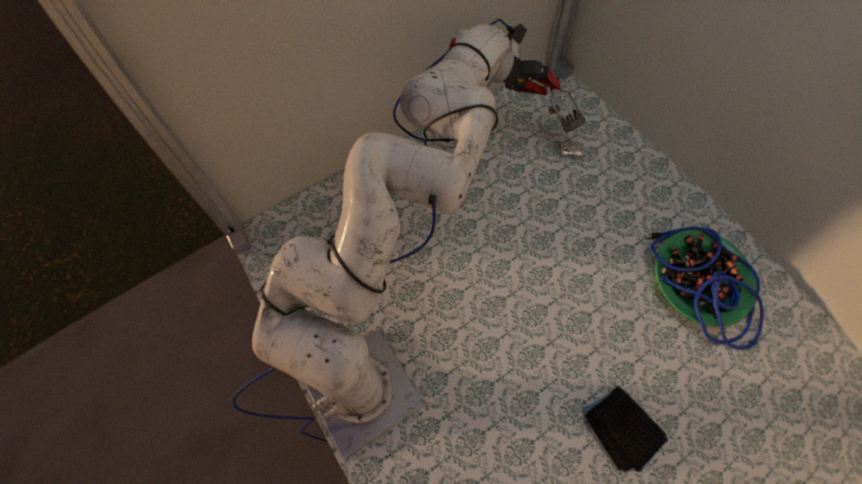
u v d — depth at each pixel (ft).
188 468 4.905
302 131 3.273
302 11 2.572
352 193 1.946
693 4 2.813
